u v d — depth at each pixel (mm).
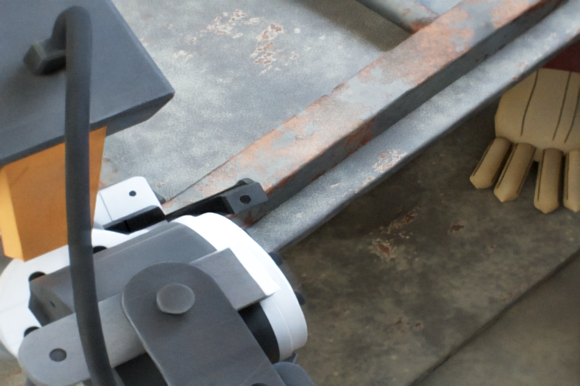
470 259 1319
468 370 1466
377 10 655
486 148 1391
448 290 1300
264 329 370
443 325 1280
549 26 666
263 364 345
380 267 1314
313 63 653
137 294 344
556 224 1341
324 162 606
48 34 334
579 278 1529
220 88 645
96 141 363
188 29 665
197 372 341
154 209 505
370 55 656
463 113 638
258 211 595
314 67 652
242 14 670
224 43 660
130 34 357
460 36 631
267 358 345
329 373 1252
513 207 1352
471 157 1385
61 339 344
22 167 354
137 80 355
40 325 385
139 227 503
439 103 640
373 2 654
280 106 639
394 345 1268
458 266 1315
